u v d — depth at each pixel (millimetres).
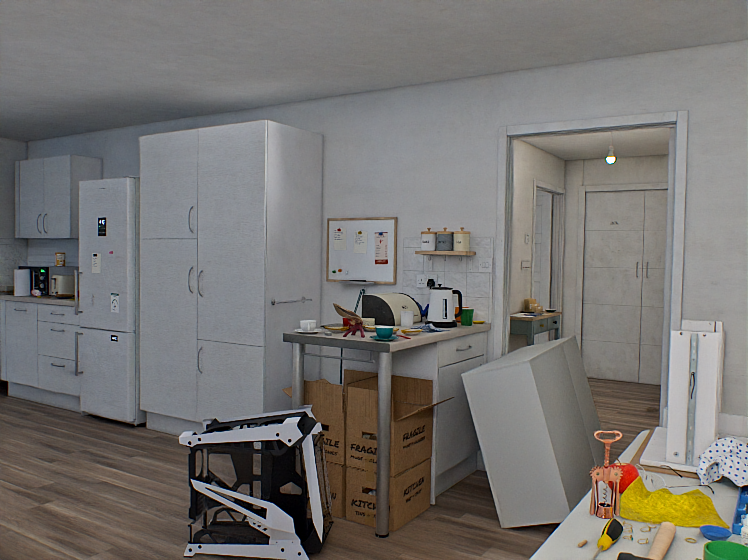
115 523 3147
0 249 6365
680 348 1734
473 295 4028
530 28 3133
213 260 4372
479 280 4004
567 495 3059
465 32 3208
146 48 3528
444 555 2873
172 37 3343
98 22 3130
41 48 3539
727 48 3262
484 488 3724
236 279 4266
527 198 6306
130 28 3212
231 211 4273
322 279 4644
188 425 4636
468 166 4029
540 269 7382
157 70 3954
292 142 4322
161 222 4635
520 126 3832
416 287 4237
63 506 3342
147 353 4756
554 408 3253
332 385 3269
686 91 3369
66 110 5100
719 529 1345
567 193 7293
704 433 1711
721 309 3314
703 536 1334
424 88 4173
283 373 4332
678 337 1735
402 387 3510
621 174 6993
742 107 3236
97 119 5437
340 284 4563
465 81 4022
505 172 3890
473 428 3857
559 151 6711
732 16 2912
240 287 4250
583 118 3652
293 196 4352
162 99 4704
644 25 3056
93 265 4965
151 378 4741
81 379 5092
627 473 1557
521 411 3111
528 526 3198
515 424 3127
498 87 3911
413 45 3422
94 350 4992
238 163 4228
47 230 5863
